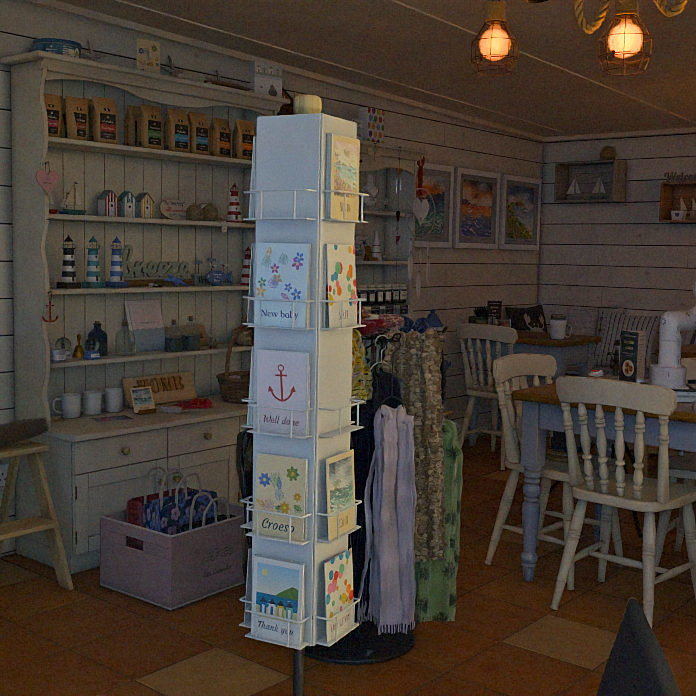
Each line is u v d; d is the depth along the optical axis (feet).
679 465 12.750
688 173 21.409
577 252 23.229
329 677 9.545
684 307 21.642
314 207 6.030
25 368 12.775
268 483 6.299
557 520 15.363
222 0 12.617
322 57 15.731
